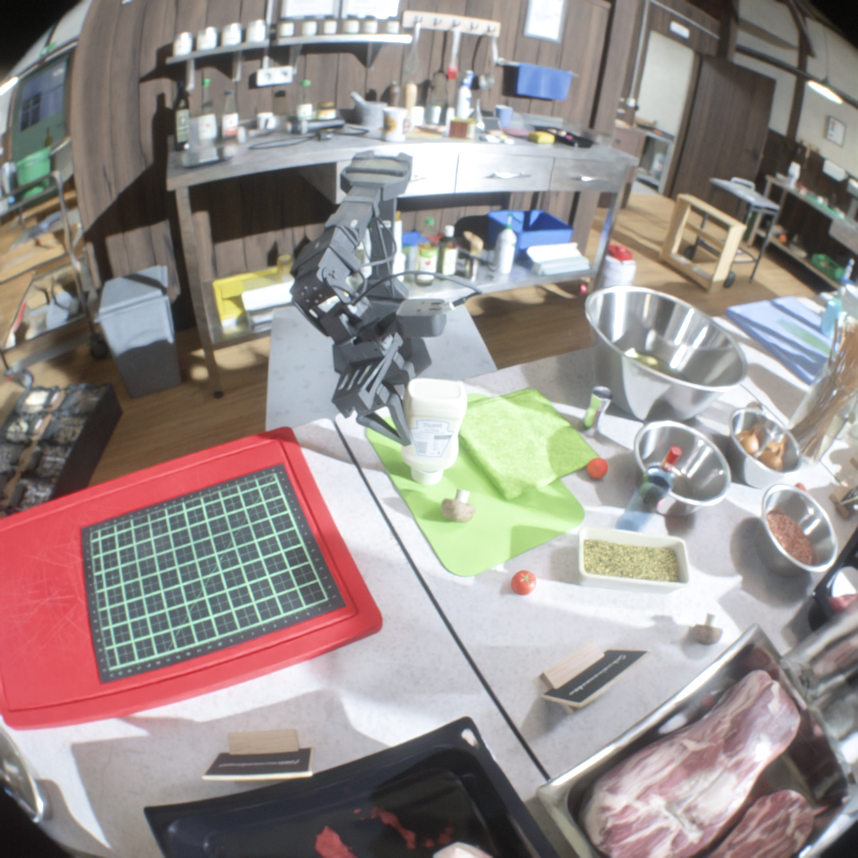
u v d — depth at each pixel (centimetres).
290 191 193.9
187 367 191.5
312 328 109.8
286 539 54.2
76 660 38.1
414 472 64.0
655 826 30.1
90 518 51.5
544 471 67.1
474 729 37.3
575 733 42.8
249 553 52.1
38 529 48.4
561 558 58.7
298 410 90.1
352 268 52.7
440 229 247.3
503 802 32.4
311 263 50.3
